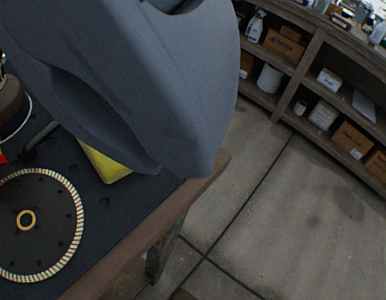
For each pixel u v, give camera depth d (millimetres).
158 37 59
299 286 1059
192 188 271
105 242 202
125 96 69
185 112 71
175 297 479
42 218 195
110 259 197
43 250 176
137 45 54
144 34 55
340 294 1055
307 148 1786
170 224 255
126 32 51
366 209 1524
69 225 200
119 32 51
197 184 276
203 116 83
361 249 1282
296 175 1566
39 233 185
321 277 1111
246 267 1080
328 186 1576
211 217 1220
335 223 1376
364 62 1209
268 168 1544
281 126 1878
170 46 64
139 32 53
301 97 2032
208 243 1122
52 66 71
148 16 56
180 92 67
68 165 242
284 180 1509
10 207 188
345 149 1689
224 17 98
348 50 1237
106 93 70
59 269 171
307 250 1209
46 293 154
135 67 58
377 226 1440
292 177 1544
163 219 238
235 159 1522
